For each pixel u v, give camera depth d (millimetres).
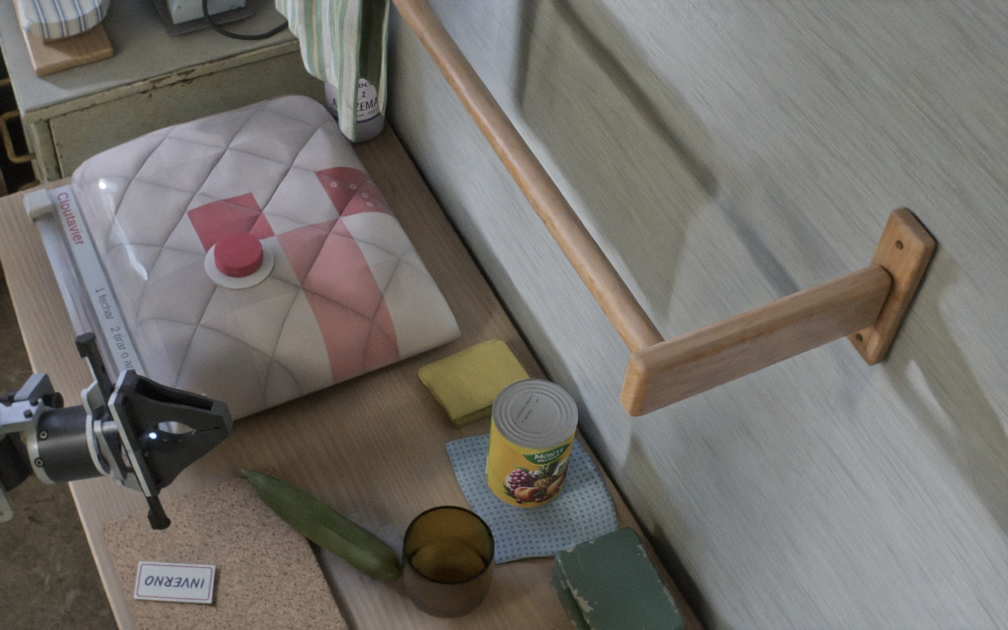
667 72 925
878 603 882
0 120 1695
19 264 1333
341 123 1066
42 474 924
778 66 799
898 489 820
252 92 1557
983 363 707
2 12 1509
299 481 1204
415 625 1122
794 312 708
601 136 1052
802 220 829
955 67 655
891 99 710
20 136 2564
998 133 641
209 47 1498
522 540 1186
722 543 1080
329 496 1197
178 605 1102
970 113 655
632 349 706
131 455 924
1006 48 616
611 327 1150
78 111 1444
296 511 1144
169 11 1504
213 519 1163
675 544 1169
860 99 736
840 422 860
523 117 1183
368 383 1285
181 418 924
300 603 1119
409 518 1191
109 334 1262
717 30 849
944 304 723
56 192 1377
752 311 705
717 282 954
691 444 1077
